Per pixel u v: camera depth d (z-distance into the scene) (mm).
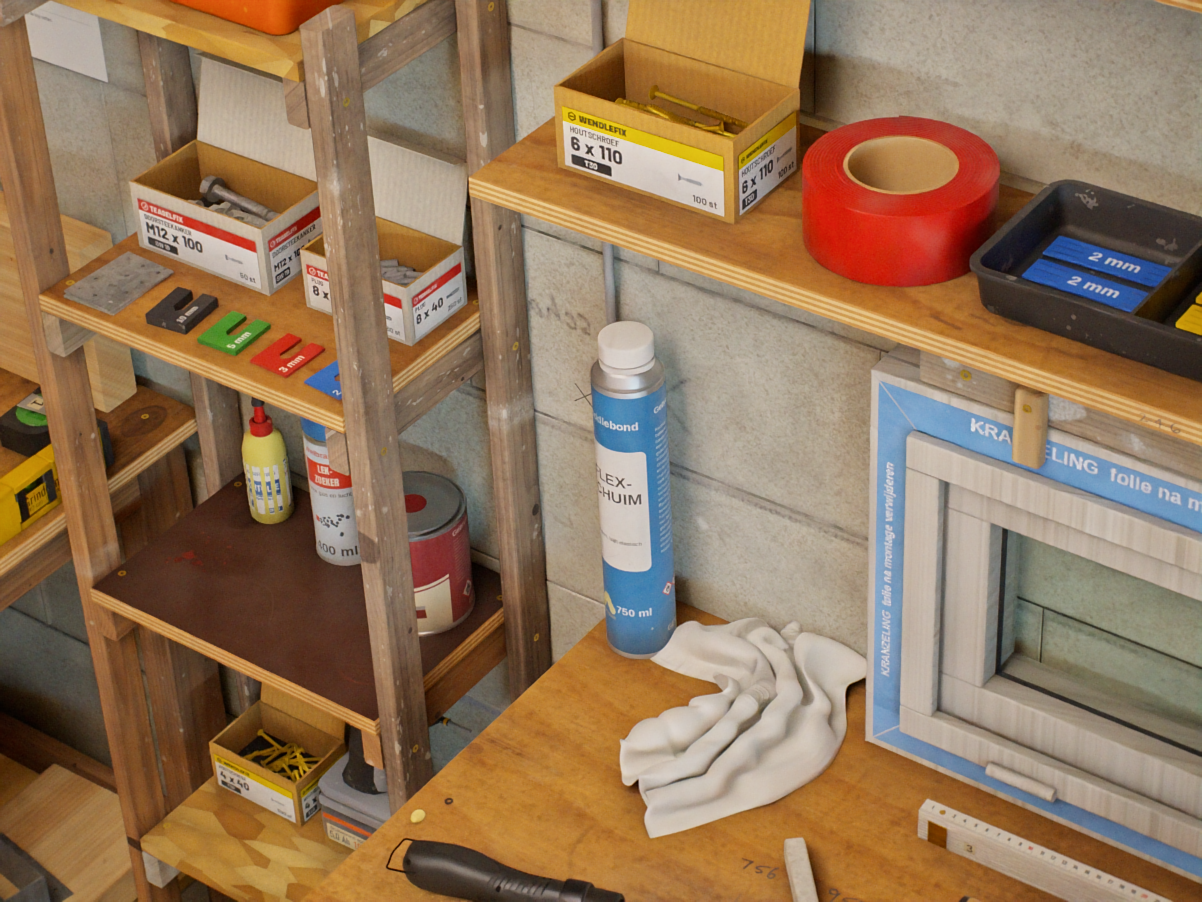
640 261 2383
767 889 2258
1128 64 1985
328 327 2461
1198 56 1947
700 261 2013
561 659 2504
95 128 2751
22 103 2437
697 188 2044
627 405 2343
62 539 2777
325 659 2612
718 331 2368
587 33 2288
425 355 2421
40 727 3415
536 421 2569
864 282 1966
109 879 3066
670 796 2316
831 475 2372
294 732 2977
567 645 2705
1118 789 2233
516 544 2601
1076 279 1949
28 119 2449
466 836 2324
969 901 2193
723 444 2433
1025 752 2273
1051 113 2047
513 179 2109
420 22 2267
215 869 2868
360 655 2614
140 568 2738
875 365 2182
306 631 2647
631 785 2365
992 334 1908
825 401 2333
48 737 3360
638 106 2139
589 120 2076
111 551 2729
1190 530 2058
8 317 2875
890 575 2277
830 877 2265
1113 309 1855
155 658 3000
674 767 2328
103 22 2661
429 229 2466
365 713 2546
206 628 2657
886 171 2031
